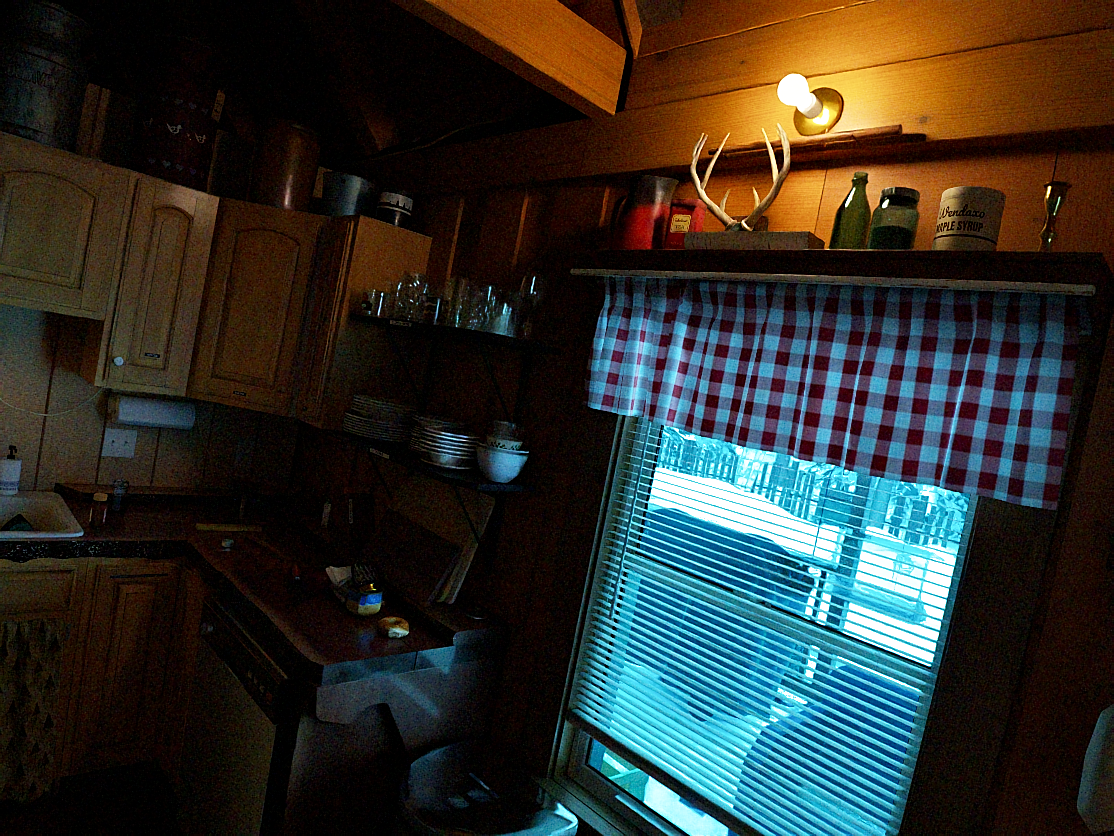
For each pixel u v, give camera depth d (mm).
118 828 2221
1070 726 1124
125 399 2641
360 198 2686
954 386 1258
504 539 2165
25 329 2474
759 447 1496
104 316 2384
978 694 1224
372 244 2469
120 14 4226
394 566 2263
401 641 1908
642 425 1929
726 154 1697
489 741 2117
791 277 1386
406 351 2636
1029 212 1264
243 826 1803
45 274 2234
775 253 1420
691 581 1709
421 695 1903
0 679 2092
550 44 1781
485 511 2204
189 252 2521
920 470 1285
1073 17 1222
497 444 2011
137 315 2446
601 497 1904
